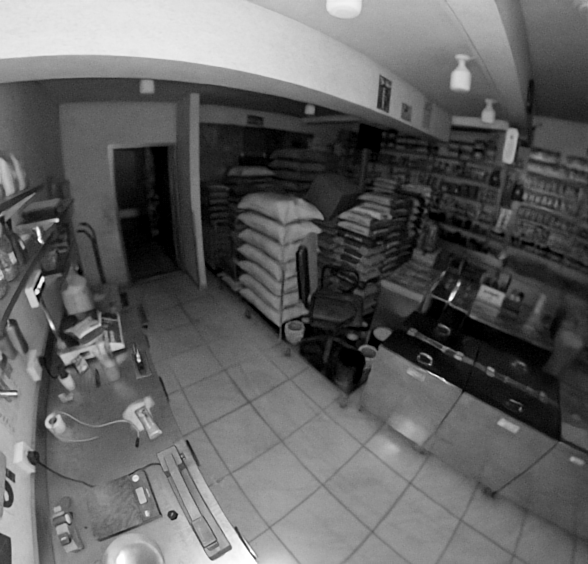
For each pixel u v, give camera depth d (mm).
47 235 984
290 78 1094
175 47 733
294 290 2675
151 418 874
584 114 1807
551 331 1790
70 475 560
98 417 825
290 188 3962
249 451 1521
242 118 3688
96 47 564
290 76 1090
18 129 986
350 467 1437
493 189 3409
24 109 1048
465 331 2062
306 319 2717
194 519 477
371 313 2980
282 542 961
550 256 2695
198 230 3213
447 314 2168
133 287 3403
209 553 440
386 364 1593
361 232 2545
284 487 1293
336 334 2391
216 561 445
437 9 693
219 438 1587
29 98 1113
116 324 1344
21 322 838
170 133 3091
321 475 1383
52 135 1813
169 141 3126
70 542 331
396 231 2926
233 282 3208
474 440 1164
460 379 1279
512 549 711
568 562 500
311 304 1915
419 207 2939
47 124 1620
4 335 614
